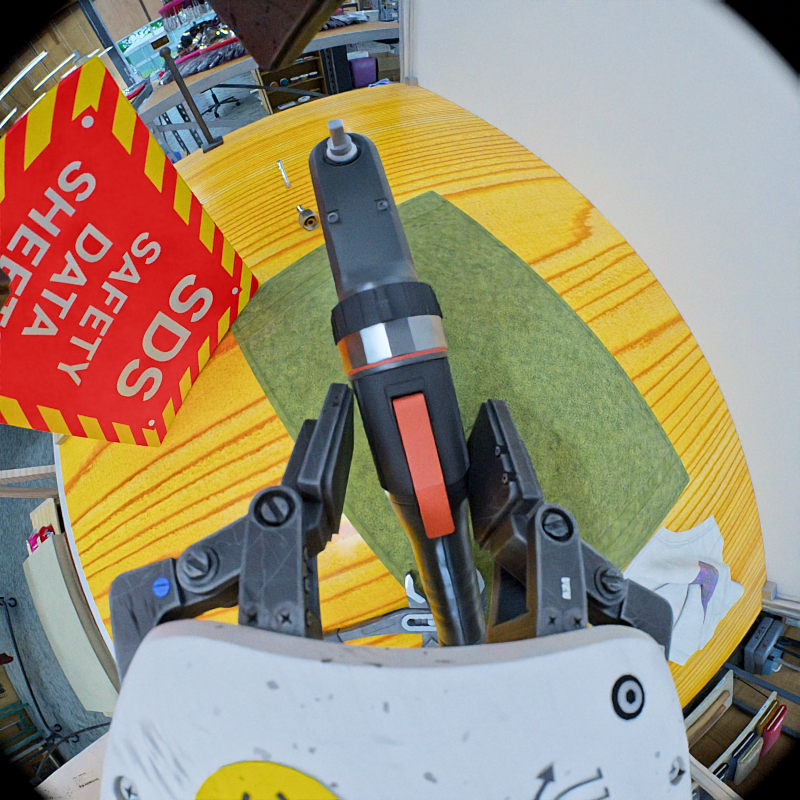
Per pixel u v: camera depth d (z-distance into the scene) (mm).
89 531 263
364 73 1698
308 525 58
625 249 344
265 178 395
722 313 240
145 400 241
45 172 53
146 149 107
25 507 980
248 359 307
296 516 53
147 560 258
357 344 80
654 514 253
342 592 254
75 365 147
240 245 355
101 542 260
